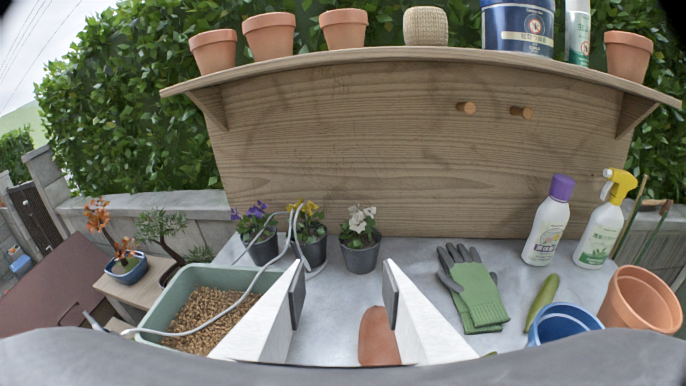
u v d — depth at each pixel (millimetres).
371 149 547
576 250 471
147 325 347
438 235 629
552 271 470
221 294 471
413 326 76
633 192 574
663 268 521
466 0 477
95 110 855
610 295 260
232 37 408
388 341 402
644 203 475
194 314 416
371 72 459
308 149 574
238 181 657
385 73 455
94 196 1055
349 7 519
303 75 485
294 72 484
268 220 583
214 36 380
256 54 396
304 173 609
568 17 264
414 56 324
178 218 658
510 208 547
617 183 349
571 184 382
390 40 583
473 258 523
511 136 461
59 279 803
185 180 907
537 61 278
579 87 359
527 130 444
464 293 446
